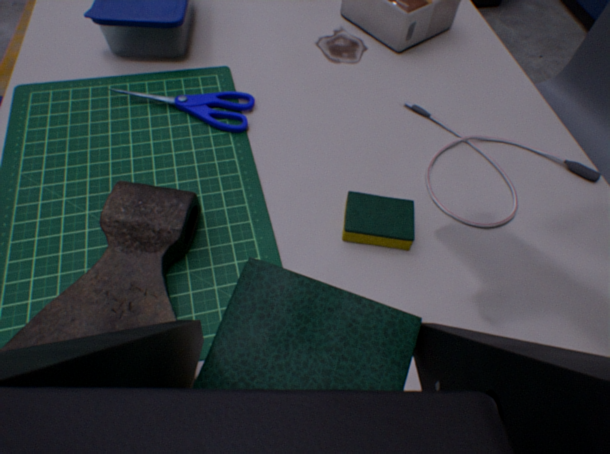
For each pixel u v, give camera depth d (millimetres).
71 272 438
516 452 72
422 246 492
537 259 494
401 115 622
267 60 674
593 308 462
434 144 592
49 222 470
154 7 617
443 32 761
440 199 535
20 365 56
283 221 498
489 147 597
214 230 480
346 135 589
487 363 84
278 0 781
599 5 2154
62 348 72
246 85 635
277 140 574
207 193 510
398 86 661
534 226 522
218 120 583
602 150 1059
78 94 592
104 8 606
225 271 452
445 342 108
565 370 59
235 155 548
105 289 409
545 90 1175
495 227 516
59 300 402
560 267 490
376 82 663
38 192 492
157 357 97
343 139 584
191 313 422
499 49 743
